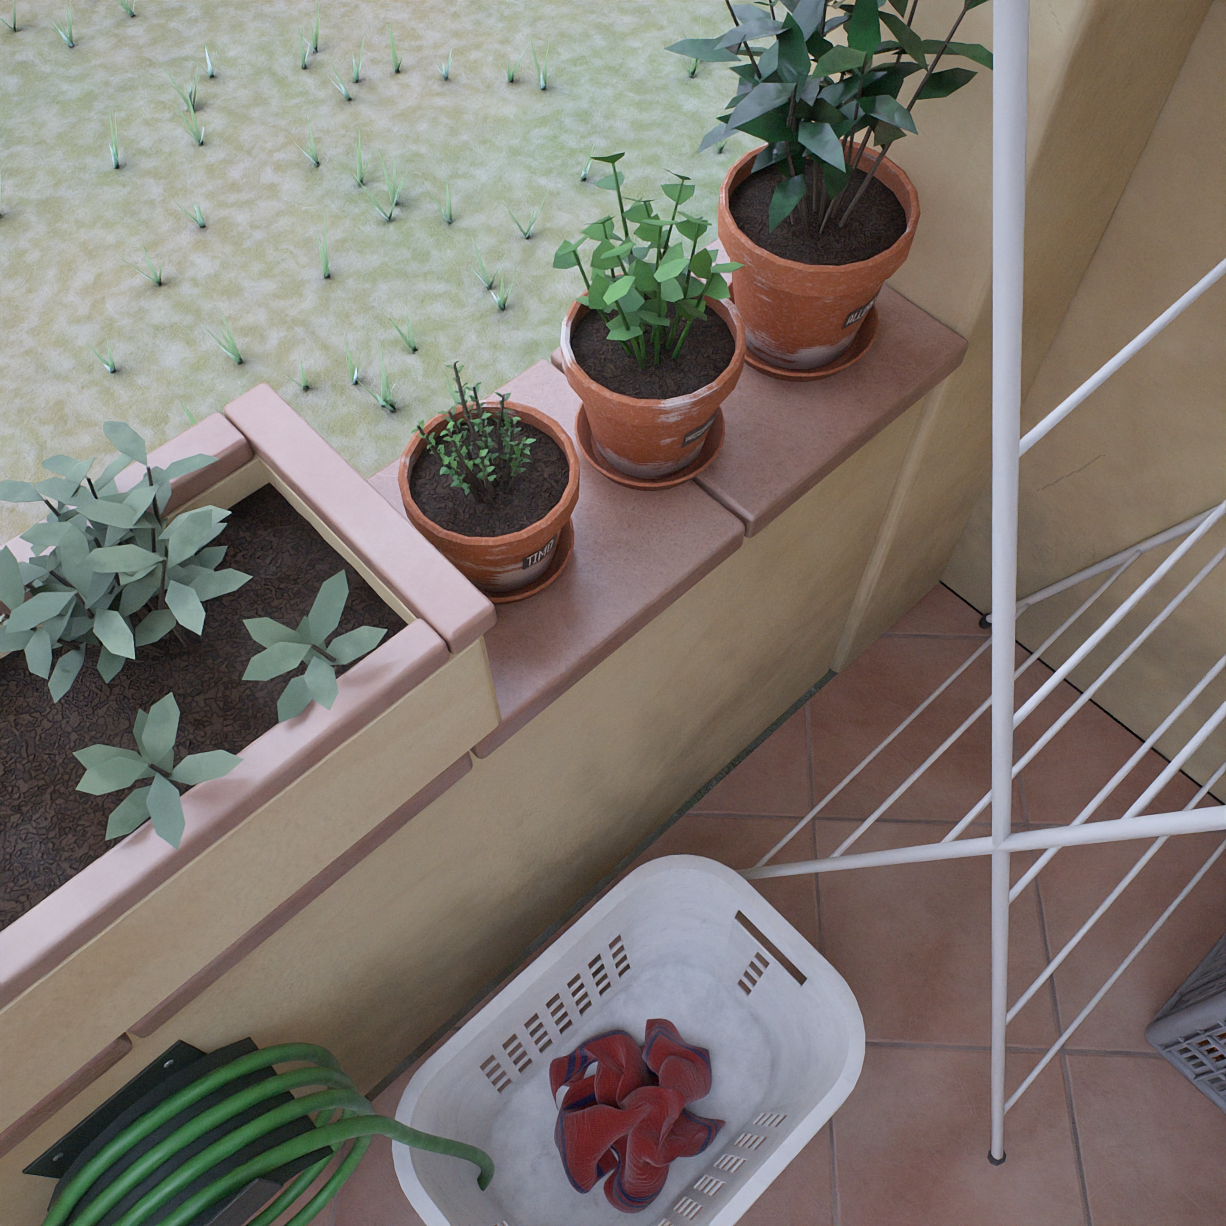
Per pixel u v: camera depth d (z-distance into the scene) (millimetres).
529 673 904
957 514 1570
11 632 640
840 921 1541
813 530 1201
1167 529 1380
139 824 657
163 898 682
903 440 1217
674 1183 1379
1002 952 1002
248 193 2287
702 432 944
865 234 956
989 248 1002
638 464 964
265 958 917
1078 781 1639
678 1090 1345
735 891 1321
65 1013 690
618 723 1164
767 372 1042
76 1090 771
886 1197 1373
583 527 974
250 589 807
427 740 800
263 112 2414
